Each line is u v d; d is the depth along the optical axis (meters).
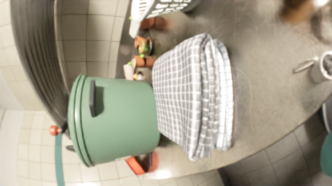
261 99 0.117
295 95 0.075
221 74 0.145
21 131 0.441
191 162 0.235
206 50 0.136
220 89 0.148
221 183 0.884
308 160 0.281
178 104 0.172
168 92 0.192
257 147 0.115
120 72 0.755
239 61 0.144
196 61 0.126
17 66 0.323
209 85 0.136
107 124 0.244
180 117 0.174
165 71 0.198
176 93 0.172
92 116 0.225
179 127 0.181
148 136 0.304
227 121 0.149
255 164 0.711
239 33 0.137
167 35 0.321
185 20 0.245
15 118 0.446
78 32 0.453
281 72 0.091
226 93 0.151
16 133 0.391
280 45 0.086
